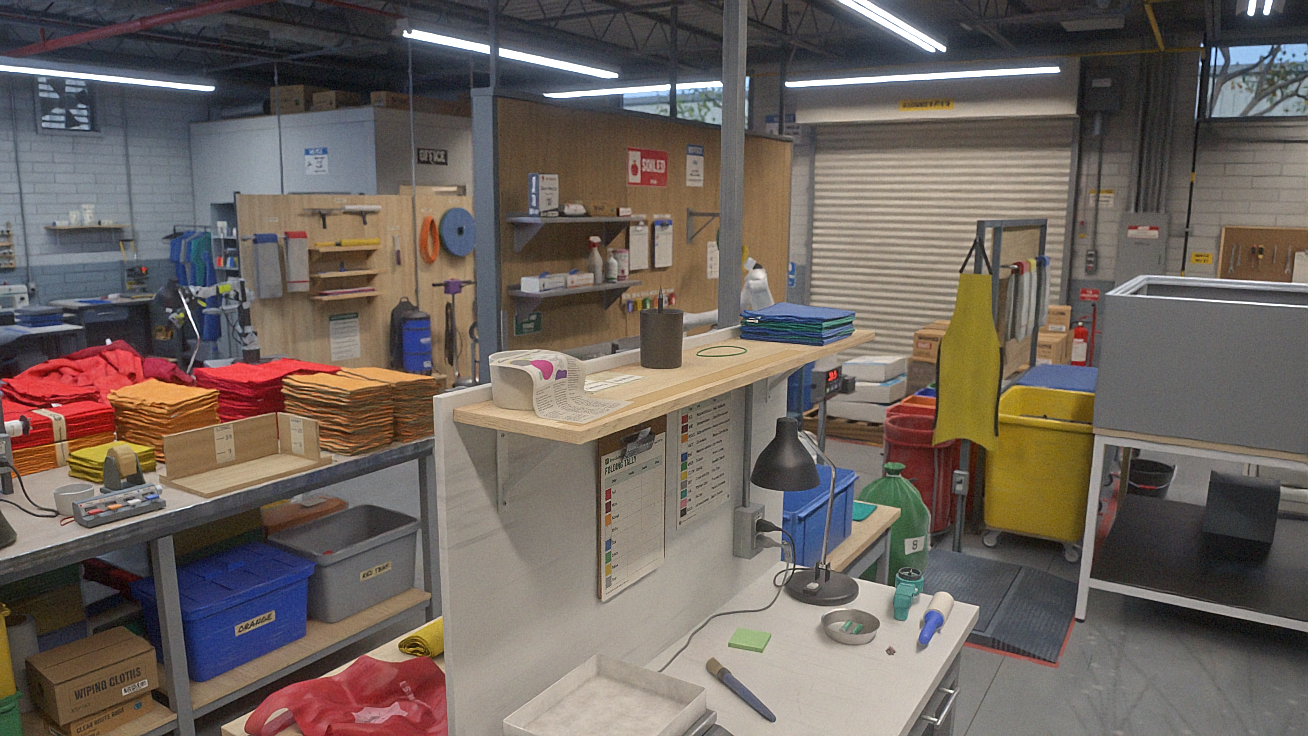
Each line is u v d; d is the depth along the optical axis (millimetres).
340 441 3283
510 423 1225
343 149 8543
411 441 3486
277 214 6384
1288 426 3405
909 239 8643
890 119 8177
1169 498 5713
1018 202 8056
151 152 9547
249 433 3130
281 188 9107
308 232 6622
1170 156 7381
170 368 3992
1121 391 3730
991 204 8173
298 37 7492
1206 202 7289
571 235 5367
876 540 3535
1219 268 7287
